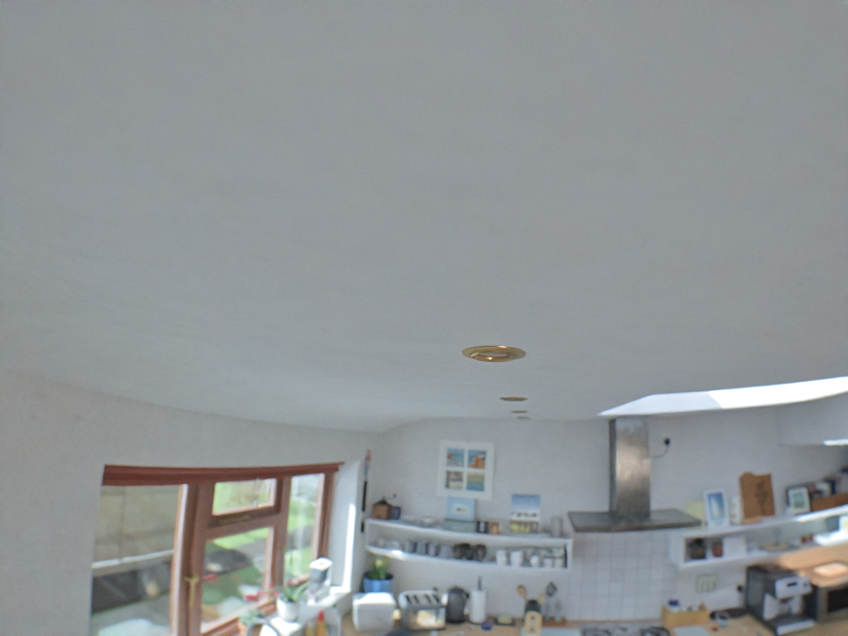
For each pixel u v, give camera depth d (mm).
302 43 93
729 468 1945
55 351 537
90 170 143
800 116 92
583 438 2315
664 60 88
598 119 116
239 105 115
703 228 169
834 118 87
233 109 117
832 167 108
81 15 68
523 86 107
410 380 771
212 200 175
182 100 110
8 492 434
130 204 176
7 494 431
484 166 146
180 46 88
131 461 788
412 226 195
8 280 329
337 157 145
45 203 169
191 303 365
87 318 482
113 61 87
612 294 263
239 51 94
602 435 2289
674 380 656
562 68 98
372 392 1124
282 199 174
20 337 455
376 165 149
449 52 97
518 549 2091
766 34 70
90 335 541
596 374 594
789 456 1831
